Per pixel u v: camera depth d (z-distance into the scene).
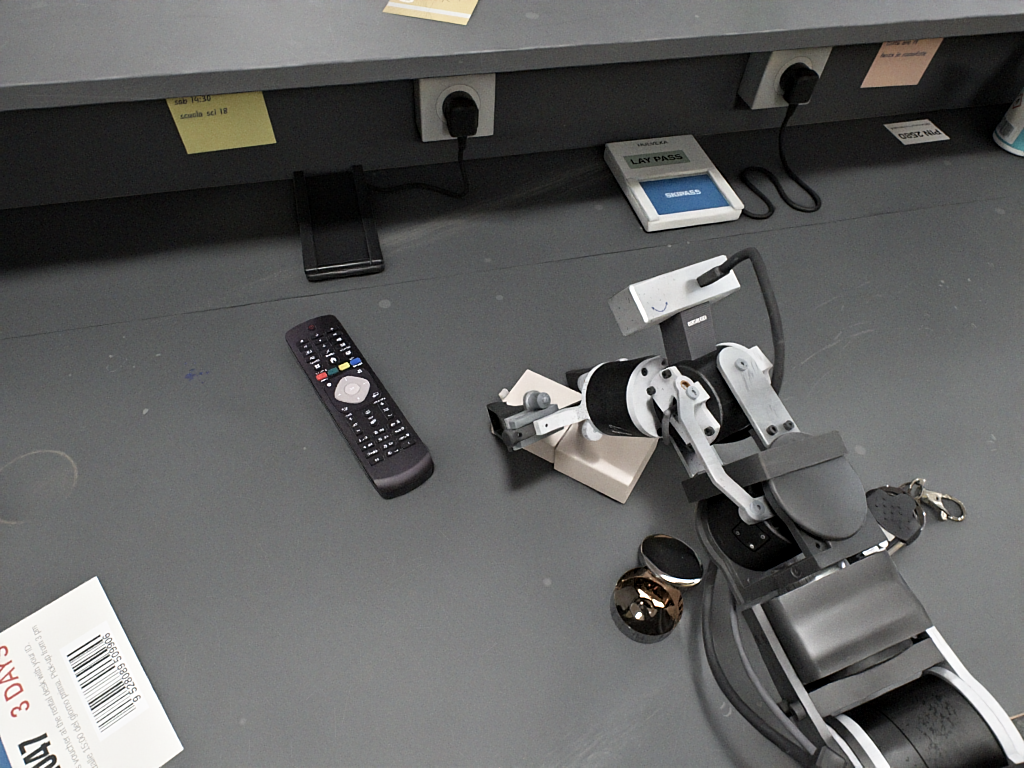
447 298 0.704
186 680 0.464
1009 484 0.605
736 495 0.369
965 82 0.978
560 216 0.798
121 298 0.675
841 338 0.704
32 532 0.521
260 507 0.546
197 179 0.779
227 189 0.790
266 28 0.544
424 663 0.480
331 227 0.740
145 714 0.448
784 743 0.346
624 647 0.496
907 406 0.653
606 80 0.821
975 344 0.710
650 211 0.774
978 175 0.906
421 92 0.725
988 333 0.722
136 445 0.574
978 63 0.957
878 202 0.855
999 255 0.804
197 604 0.496
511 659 0.486
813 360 0.682
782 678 0.367
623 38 0.572
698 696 0.478
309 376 0.603
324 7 0.572
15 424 0.579
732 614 0.420
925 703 0.339
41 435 0.574
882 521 0.551
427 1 0.588
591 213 0.805
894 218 0.836
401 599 0.507
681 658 0.494
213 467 0.566
